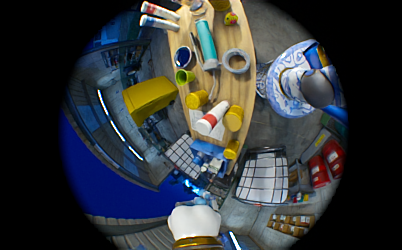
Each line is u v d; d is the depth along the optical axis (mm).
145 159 4071
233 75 241
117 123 2504
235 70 194
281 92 167
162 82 1393
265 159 1017
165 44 750
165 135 4727
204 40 134
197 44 187
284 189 330
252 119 1109
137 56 927
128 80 2098
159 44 757
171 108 2286
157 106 1496
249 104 285
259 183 743
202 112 480
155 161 3999
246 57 134
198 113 505
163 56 1051
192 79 332
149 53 1053
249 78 211
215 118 225
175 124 2805
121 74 1322
